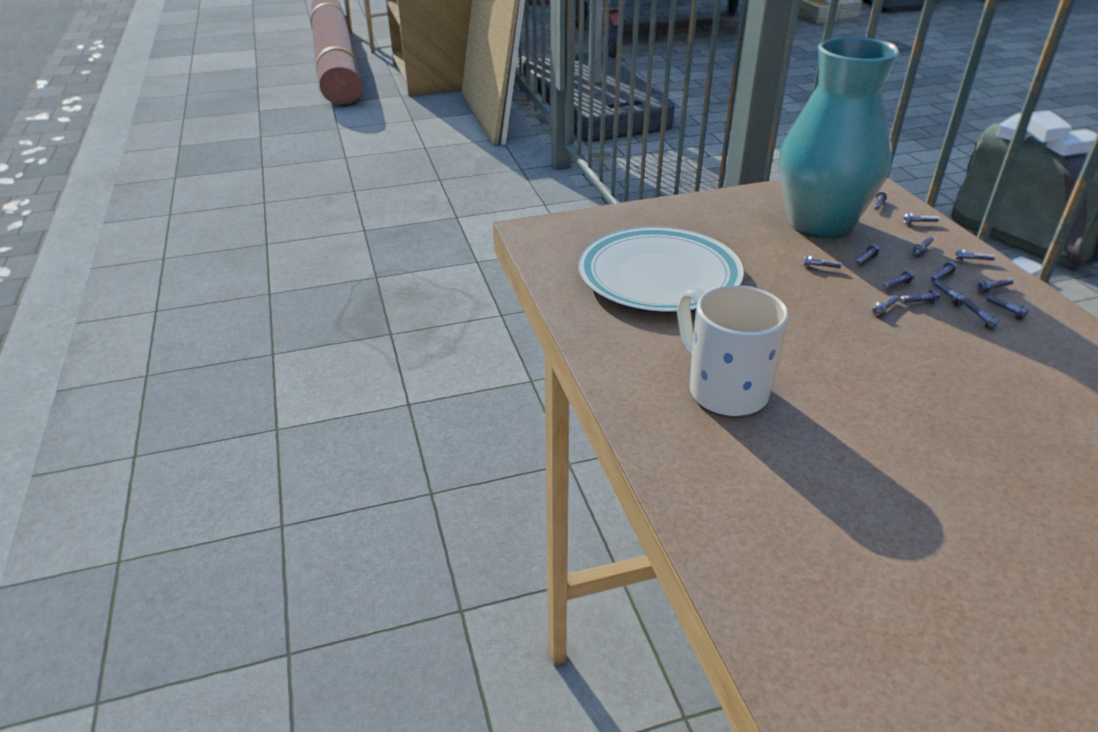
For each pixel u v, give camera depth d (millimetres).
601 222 1078
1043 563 630
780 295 933
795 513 672
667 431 752
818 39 4212
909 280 945
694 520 667
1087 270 2385
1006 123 2408
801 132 979
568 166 2986
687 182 2886
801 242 1030
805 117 977
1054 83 3640
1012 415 766
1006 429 750
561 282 960
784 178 1014
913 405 778
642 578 1320
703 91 3621
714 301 768
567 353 849
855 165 955
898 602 602
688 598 612
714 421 763
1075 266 2369
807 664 563
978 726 528
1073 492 688
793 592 610
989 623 588
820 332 875
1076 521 663
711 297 762
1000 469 710
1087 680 553
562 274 975
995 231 2518
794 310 909
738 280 932
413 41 3480
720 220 1079
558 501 1148
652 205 1116
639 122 3201
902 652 570
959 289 939
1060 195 2333
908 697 543
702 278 954
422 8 3414
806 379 811
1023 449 729
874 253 993
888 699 542
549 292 943
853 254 1005
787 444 737
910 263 987
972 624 587
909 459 721
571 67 2721
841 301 922
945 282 952
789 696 544
